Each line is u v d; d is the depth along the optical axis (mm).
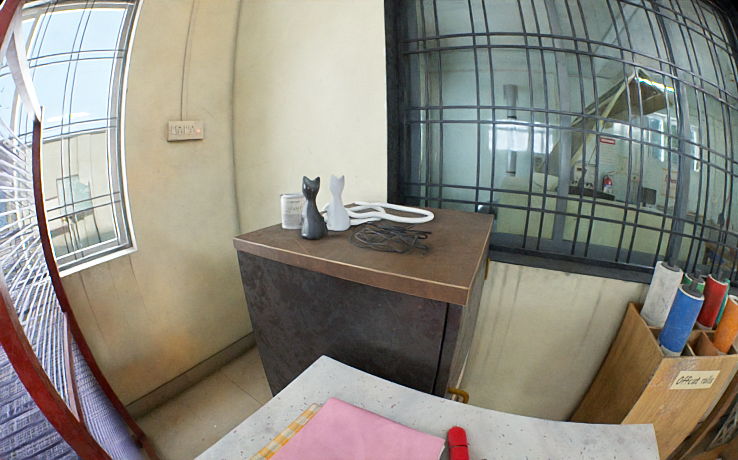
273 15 915
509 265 734
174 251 1039
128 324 823
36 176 331
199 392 1073
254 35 999
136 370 833
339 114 892
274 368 574
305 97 945
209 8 858
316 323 441
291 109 994
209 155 1136
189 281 1123
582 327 638
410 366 363
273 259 446
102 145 3293
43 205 373
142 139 810
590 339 626
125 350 795
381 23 717
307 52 886
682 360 243
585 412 578
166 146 923
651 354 335
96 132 3075
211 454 201
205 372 1195
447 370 335
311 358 480
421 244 422
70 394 216
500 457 203
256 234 520
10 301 92
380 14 707
